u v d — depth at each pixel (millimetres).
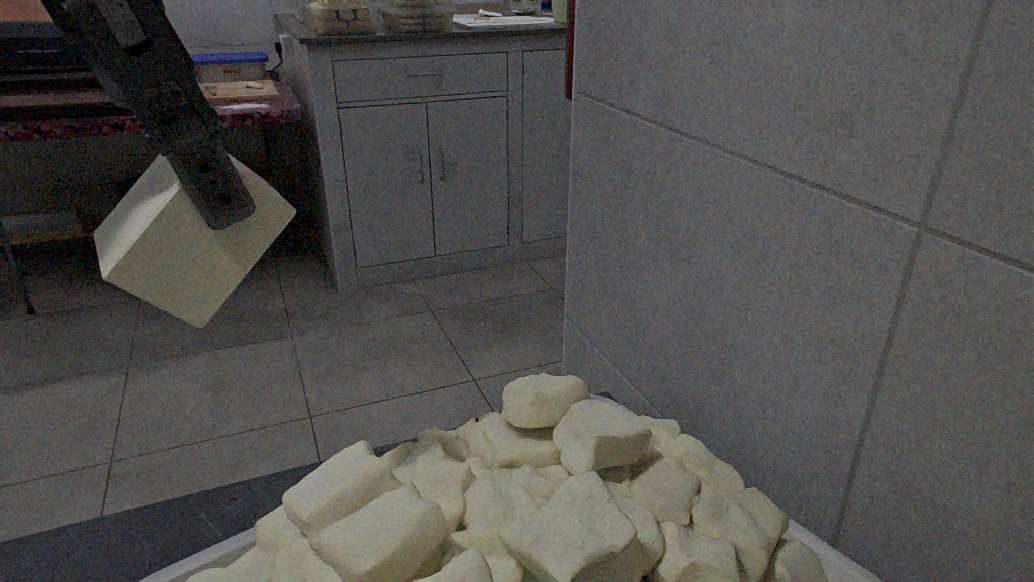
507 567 301
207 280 323
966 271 378
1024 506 372
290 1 2962
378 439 2002
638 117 655
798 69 462
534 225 3061
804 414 512
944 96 373
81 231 2902
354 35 2452
